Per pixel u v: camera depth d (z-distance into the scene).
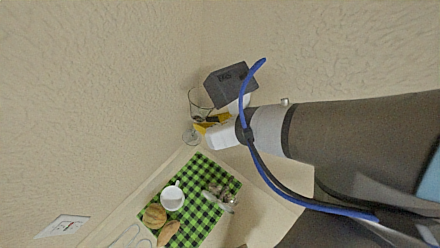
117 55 0.187
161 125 0.392
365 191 0.069
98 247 0.440
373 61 0.142
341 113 0.074
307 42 0.175
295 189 0.418
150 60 0.239
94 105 0.204
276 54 0.222
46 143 0.170
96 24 0.142
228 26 0.244
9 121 0.125
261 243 0.452
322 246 0.073
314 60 0.184
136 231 0.483
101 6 0.134
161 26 0.212
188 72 0.348
